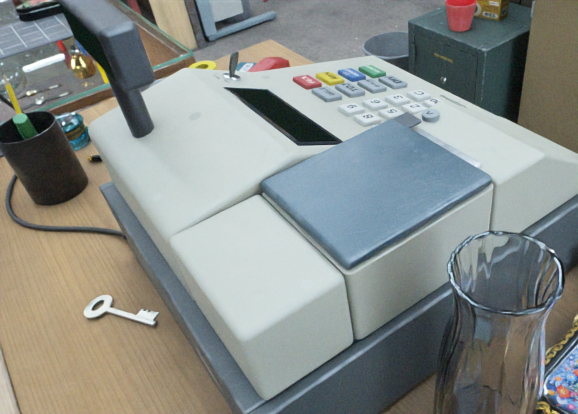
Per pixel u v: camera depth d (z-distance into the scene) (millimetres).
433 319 435
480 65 1858
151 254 494
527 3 2045
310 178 411
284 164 424
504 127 484
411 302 416
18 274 650
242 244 377
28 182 720
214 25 3391
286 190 403
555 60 1754
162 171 449
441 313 438
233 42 3411
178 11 3212
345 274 351
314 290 340
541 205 463
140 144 484
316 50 3205
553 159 434
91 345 559
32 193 735
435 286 425
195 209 407
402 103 568
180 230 398
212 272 359
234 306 336
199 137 469
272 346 339
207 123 481
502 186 407
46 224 717
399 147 430
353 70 632
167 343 552
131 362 539
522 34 1883
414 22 2037
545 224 474
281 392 377
